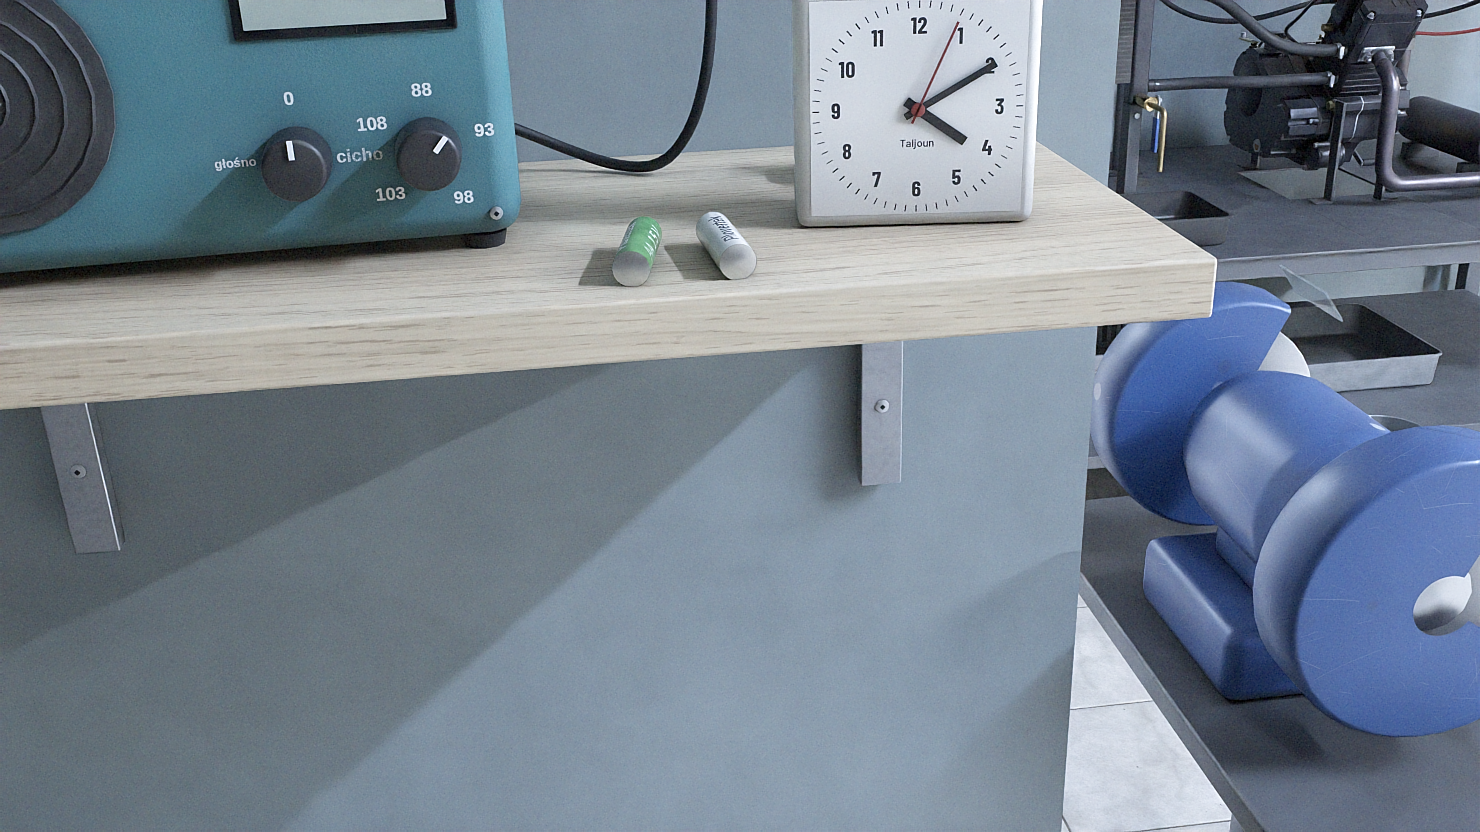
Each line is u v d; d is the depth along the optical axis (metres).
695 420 0.806
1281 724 0.928
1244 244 2.524
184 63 0.531
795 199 0.622
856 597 0.866
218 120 0.541
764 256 0.566
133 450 0.770
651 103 0.734
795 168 0.618
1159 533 1.173
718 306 0.526
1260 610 0.851
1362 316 3.128
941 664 0.893
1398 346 2.998
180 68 0.532
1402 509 0.792
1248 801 0.858
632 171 0.702
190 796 0.859
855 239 0.584
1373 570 0.805
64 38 0.517
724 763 0.901
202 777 0.855
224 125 0.543
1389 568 0.806
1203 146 3.235
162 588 0.803
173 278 0.564
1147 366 1.051
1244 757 0.897
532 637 0.847
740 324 0.530
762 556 0.846
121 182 0.543
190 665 0.825
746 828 0.923
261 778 0.860
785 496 0.833
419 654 0.841
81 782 0.845
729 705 0.884
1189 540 1.048
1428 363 2.851
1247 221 2.659
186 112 0.538
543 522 0.819
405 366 0.519
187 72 0.533
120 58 0.526
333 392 0.772
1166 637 1.028
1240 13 2.599
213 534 0.795
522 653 0.850
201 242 0.558
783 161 0.717
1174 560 1.024
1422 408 2.769
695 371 0.795
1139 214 0.605
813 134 0.583
